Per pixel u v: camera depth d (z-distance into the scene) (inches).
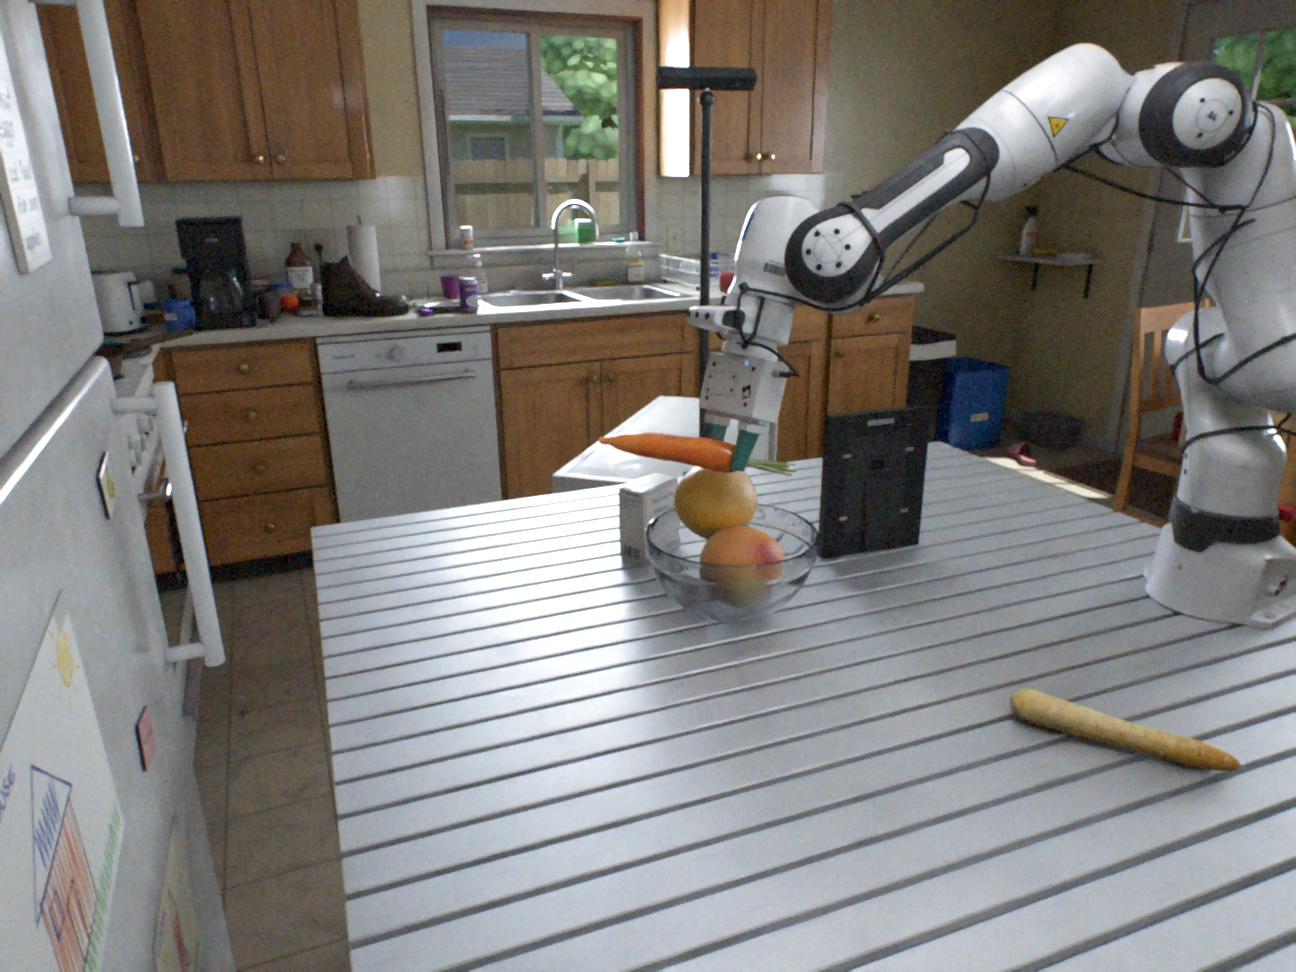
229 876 73.56
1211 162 38.25
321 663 105.77
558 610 47.92
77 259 34.67
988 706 38.85
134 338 109.10
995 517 60.10
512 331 129.35
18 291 25.60
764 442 96.73
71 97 110.55
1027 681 41.24
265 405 119.22
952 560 53.48
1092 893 28.74
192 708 80.29
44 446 26.09
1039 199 187.77
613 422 139.87
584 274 154.66
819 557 54.13
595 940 27.20
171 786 37.97
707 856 30.50
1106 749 35.87
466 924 27.84
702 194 61.16
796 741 37.12
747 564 44.93
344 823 32.28
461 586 50.88
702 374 65.13
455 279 133.52
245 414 118.58
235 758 88.57
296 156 122.01
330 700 40.13
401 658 43.33
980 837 31.21
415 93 136.99
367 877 29.77
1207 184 40.46
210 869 45.32
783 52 144.75
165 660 41.09
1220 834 31.89
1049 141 39.25
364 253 134.39
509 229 151.19
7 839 18.45
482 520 60.64
